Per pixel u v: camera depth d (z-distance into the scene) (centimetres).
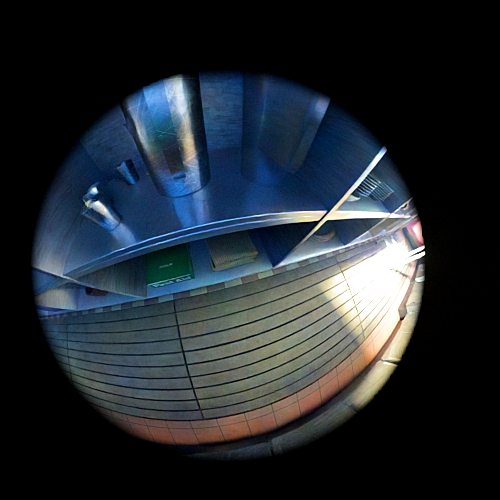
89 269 14.3
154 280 39.6
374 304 51.7
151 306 54.0
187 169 13.9
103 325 46.8
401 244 82.6
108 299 42.3
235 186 19.1
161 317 52.1
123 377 36.1
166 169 12.8
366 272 62.5
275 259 46.4
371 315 48.8
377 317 47.4
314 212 17.6
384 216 25.7
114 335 45.5
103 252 13.5
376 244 75.9
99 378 32.2
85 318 46.5
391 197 21.1
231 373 42.3
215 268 47.1
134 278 38.5
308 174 18.7
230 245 47.4
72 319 44.2
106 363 37.6
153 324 50.4
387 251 74.8
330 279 60.6
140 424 24.1
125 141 17.8
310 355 44.0
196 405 34.4
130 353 42.7
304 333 49.0
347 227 51.2
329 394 32.3
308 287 60.0
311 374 39.5
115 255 14.3
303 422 25.3
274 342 48.3
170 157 8.8
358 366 36.2
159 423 26.8
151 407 30.9
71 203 13.4
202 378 41.0
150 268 41.5
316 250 54.4
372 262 67.8
